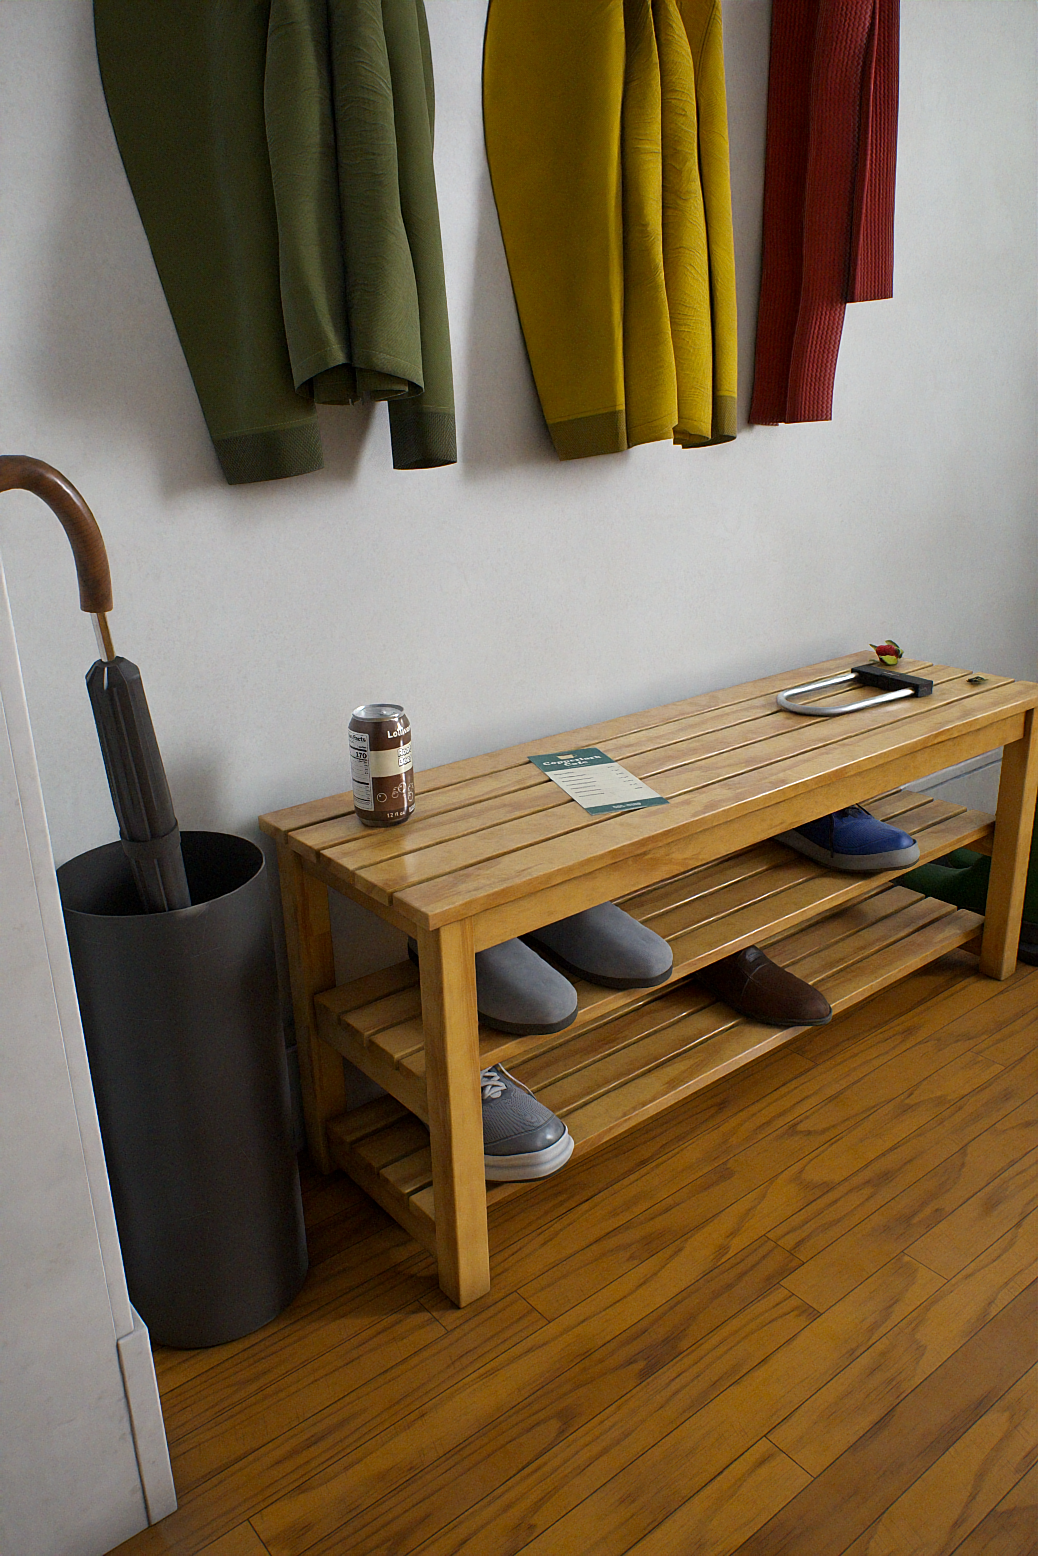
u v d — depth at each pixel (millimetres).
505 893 1114
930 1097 1551
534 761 1452
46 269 1073
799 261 1620
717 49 1350
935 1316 1200
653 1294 1239
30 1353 895
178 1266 1151
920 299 1872
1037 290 2070
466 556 1442
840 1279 1252
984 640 2241
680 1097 1454
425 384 1193
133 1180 1124
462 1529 996
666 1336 1186
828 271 1566
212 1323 1178
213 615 1255
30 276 1066
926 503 2016
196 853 1221
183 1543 991
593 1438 1076
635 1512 1006
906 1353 1157
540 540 1508
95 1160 892
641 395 1372
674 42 1299
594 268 1340
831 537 1877
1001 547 2199
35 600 1137
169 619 1225
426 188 1155
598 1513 1006
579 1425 1090
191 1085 1091
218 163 1115
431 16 1246
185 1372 1160
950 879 2034
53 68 1038
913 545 2022
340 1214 1369
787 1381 1130
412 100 1132
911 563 2031
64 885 1142
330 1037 1348
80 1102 872
